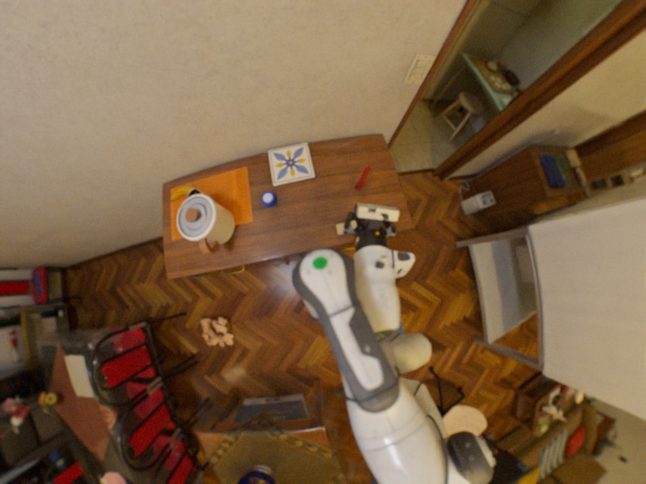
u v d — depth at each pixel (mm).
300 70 434
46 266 1018
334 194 738
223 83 408
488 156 1224
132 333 956
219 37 282
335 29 326
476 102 1335
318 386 1287
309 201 732
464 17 265
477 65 1033
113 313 1402
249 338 1446
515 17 686
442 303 1523
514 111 709
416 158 1700
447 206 1644
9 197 299
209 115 500
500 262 1349
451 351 1463
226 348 1425
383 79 504
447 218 1628
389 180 753
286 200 730
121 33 177
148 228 1206
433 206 1639
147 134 463
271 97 508
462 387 1408
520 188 1162
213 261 692
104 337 645
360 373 209
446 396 1396
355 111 647
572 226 556
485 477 130
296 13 273
